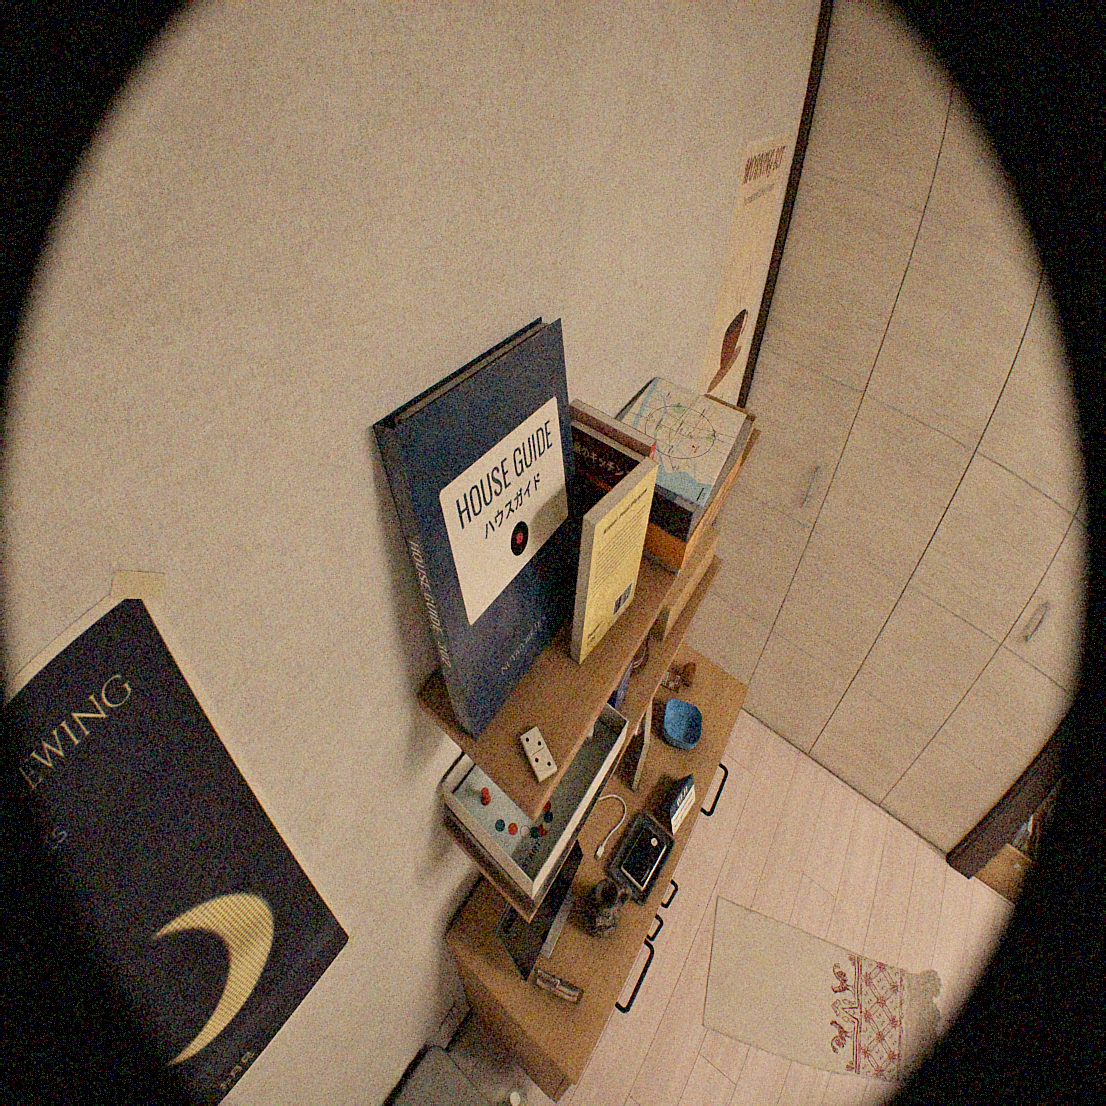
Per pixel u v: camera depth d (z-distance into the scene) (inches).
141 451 10.43
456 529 18.52
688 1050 58.37
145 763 12.82
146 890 13.96
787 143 45.74
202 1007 17.76
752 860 73.48
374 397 15.78
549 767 21.45
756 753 84.62
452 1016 52.02
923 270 46.43
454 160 15.02
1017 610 52.39
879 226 47.51
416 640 22.41
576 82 18.25
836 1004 60.71
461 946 38.56
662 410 32.88
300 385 13.44
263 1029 22.08
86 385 8.97
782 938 66.47
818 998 61.38
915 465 54.82
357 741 21.24
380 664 20.79
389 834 26.45
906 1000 59.89
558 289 22.27
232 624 14.09
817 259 52.94
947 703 63.23
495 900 40.86
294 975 22.94
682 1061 57.61
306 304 12.74
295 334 12.78
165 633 12.29
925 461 53.88
